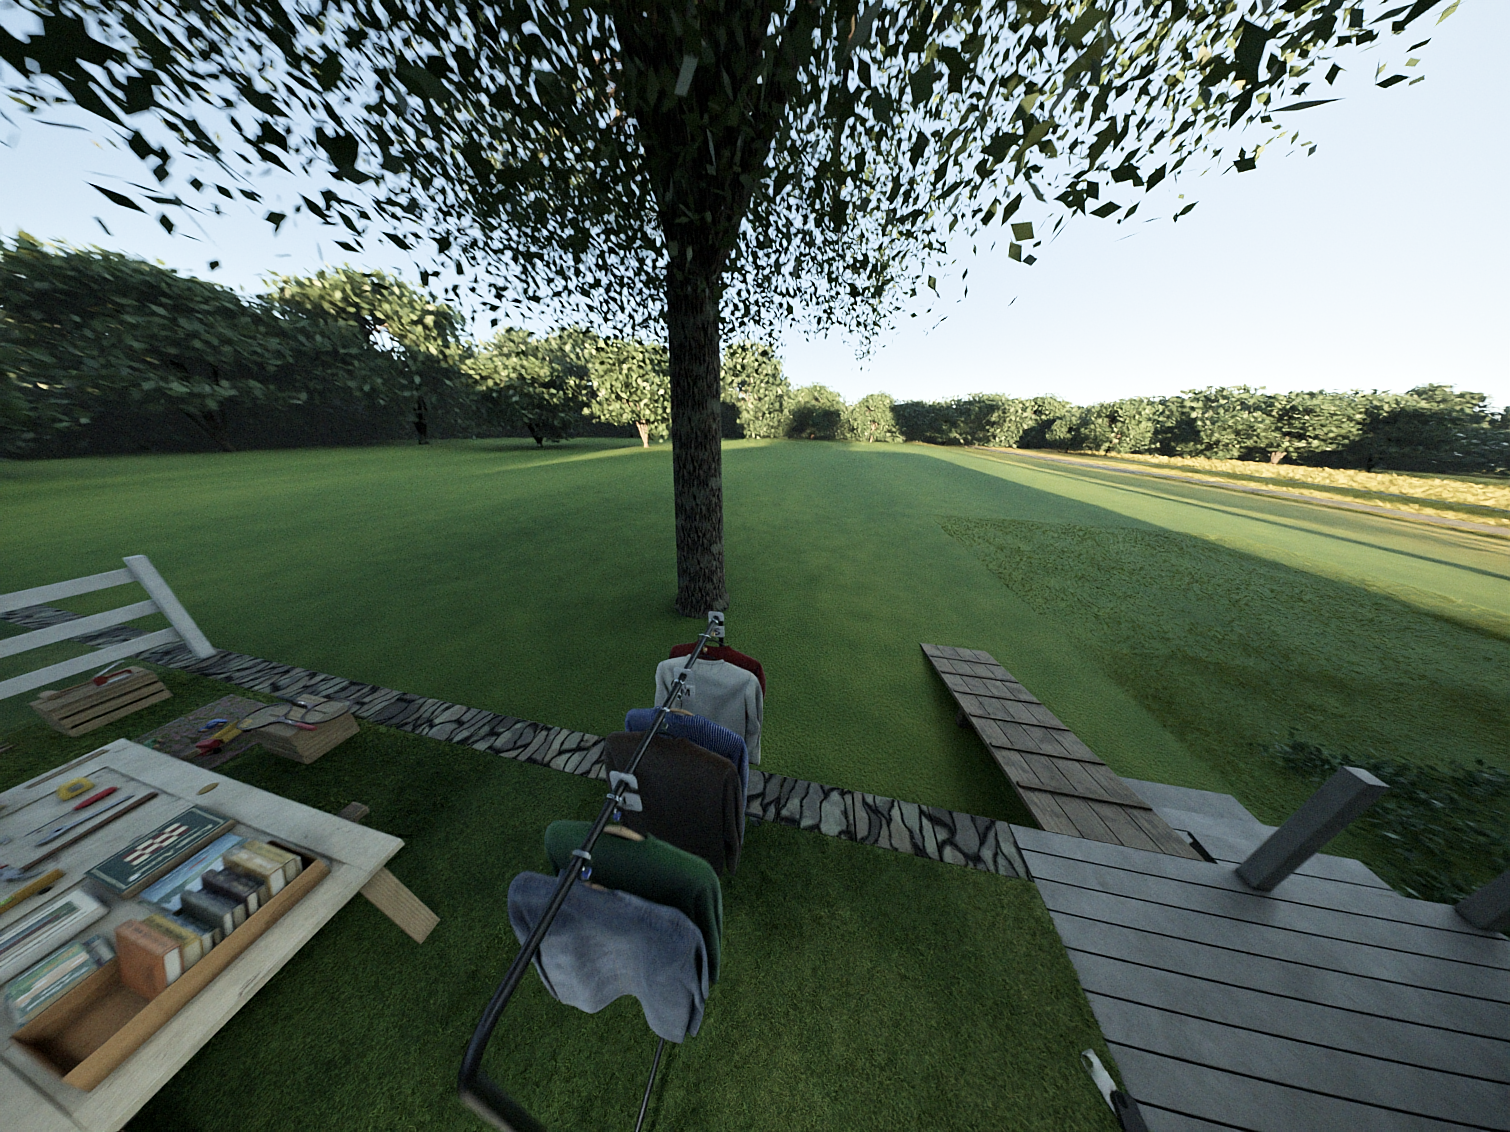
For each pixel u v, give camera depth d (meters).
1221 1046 1.249
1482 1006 1.297
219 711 2.651
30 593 2.455
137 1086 0.773
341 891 1.146
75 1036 0.834
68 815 1.323
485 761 2.316
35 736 2.364
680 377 3.818
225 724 2.520
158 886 1.121
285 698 2.430
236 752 2.329
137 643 2.912
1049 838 1.946
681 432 4.085
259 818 1.346
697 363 3.741
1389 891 1.805
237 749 2.341
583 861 0.612
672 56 2.462
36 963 0.948
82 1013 0.869
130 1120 1.057
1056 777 2.390
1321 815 1.502
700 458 4.201
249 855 1.099
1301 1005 1.336
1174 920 1.602
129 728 2.465
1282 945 1.508
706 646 1.408
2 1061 0.785
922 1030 1.302
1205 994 1.377
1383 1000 1.334
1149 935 1.554
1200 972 1.437
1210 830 2.274
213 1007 0.896
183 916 0.999
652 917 0.652
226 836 1.271
